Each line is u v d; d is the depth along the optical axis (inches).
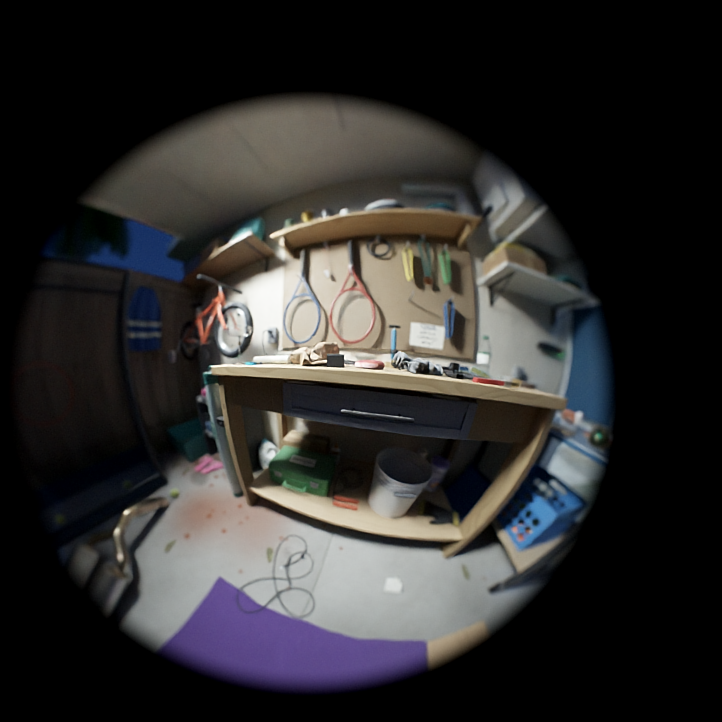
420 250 19.56
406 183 13.20
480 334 20.32
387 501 19.75
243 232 26.03
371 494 23.75
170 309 40.07
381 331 28.93
